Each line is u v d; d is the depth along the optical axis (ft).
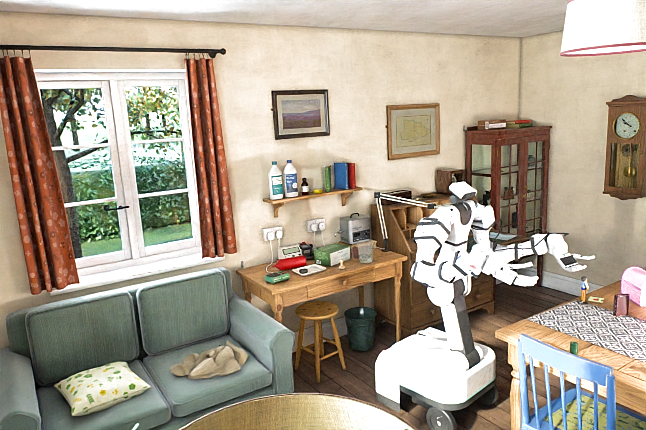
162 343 9.985
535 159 16.339
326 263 11.685
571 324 8.109
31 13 9.007
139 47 10.052
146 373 9.542
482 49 15.264
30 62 8.931
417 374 9.419
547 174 15.856
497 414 9.982
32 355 8.844
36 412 7.382
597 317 8.317
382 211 12.487
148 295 9.746
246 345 10.343
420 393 9.437
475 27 13.451
